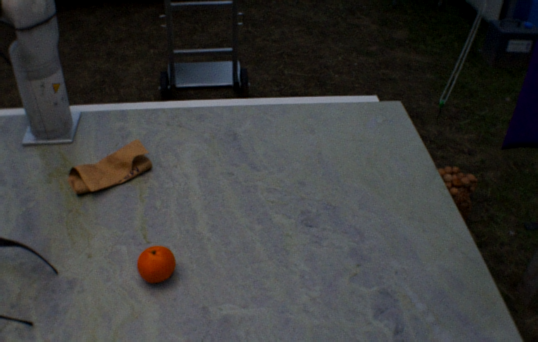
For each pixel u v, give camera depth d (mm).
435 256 875
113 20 3261
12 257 833
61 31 3132
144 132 1111
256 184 999
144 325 751
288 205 959
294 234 904
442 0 3550
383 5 3602
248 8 3454
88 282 805
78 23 3222
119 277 816
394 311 788
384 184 1013
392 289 820
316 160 1061
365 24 3337
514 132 1664
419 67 2928
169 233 894
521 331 1612
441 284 829
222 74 2761
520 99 1575
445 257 874
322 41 3117
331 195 983
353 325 767
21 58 944
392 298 806
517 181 2191
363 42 3133
